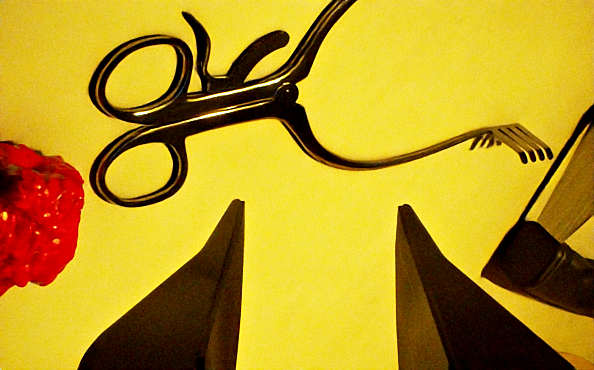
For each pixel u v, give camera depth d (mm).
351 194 412
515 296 514
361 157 405
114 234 355
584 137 476
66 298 357
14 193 291
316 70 371
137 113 332
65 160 330
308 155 389
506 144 431
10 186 290
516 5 413
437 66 404
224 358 213
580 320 562
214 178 368
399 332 238
